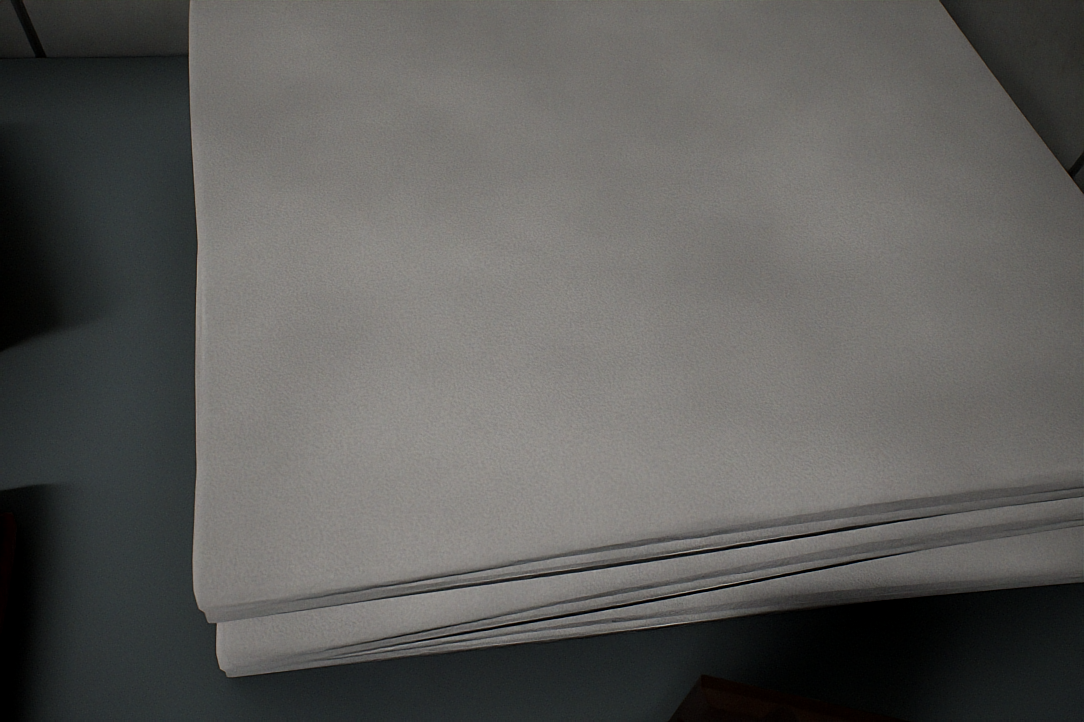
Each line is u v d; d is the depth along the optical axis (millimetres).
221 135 326
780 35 384
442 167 325
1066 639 338
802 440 274
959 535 300
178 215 418
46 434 351
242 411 262
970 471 274
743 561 286
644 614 307
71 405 358
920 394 287
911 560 321
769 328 297
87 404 359
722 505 259
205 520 242
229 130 328
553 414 268
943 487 272
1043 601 345
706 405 276
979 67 382
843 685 321
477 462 258
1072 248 327
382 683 308
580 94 356
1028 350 299
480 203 315
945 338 300
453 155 329
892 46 385
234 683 305
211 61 346
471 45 367
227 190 313
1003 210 335
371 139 330
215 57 347
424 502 251
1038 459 277
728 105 356
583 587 275
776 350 292
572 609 288
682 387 279
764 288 306
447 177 322
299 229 304
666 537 258
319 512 247
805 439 274
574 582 274
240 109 334
